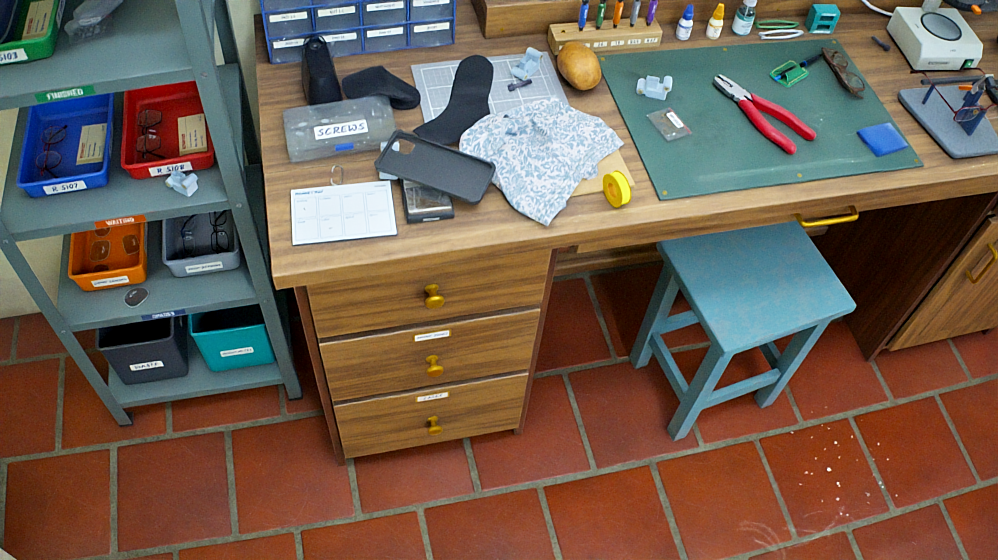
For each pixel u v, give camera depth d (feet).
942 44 4.826
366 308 4.299
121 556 5.437
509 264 4.278
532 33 4.819
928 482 6.170
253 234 4.637
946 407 6.578
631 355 6.603
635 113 4.476
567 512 5.885
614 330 6.813
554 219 4.022
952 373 6.780
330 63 4.207
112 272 4.920
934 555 5.818
